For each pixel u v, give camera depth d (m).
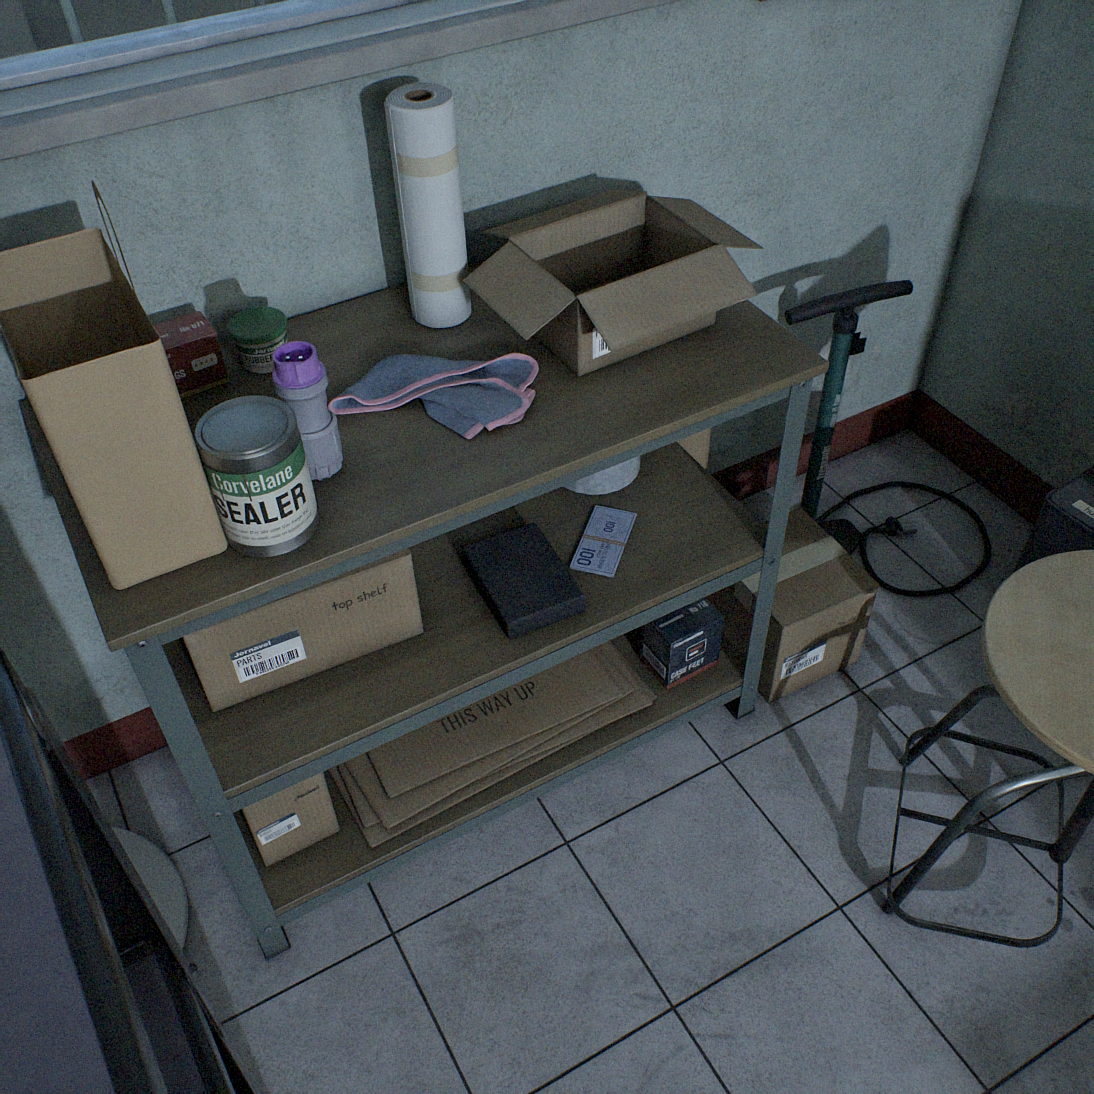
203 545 1.168
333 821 1.640
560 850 1.755
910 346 2.296
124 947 0.944
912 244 2.094
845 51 1.720
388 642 1.511
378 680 1.476
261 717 1.437
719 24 1.574
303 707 1.447
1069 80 1.820
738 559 1.620
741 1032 1.548
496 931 1.662
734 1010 1.569
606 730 1.784
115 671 1.757
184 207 1.351
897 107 1.851
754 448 2.244
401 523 1.212
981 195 2.065
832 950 1.628
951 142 1.972
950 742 1.883
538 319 1.323
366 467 1.281
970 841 1.749
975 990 1.582
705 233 1.417
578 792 1.830
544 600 1.524
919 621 2.078
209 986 1.613
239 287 1.453
